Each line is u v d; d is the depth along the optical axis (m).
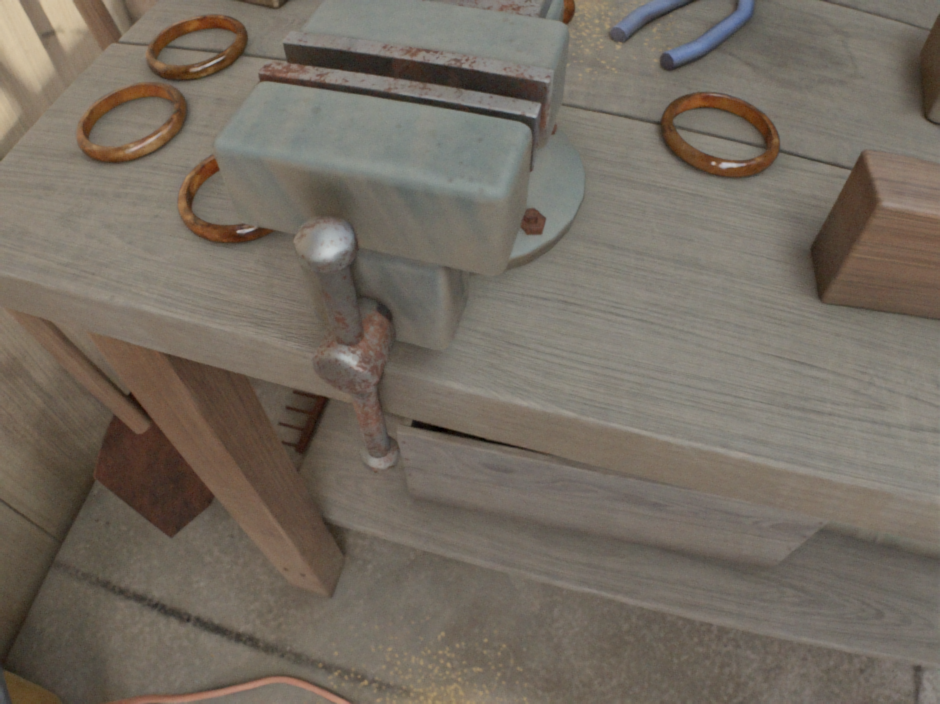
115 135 0.397
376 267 0.246
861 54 0.454
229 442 0.603
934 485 0.278
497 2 0.304
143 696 0.855
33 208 0.365
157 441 0.979
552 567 0.908
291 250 0.346
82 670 0.969
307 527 0.861
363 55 0.242
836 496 0.291
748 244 0.351
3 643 0.961
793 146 0.395
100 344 0.484
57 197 0.369
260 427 0.661
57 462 1.034
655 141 0.393
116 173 0.378
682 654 1.002
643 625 1.027
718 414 0.297
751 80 0.429
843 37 0.465
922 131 0.409
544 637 1.018
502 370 0.309
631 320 0.324
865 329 0.322
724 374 0.308
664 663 0.995
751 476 0.297
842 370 0.310
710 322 0.324
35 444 0.976
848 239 0.301
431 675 0.987
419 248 0.231
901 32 0.476
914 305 0.319
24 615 1.005
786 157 0.388
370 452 0.320
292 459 1.173
